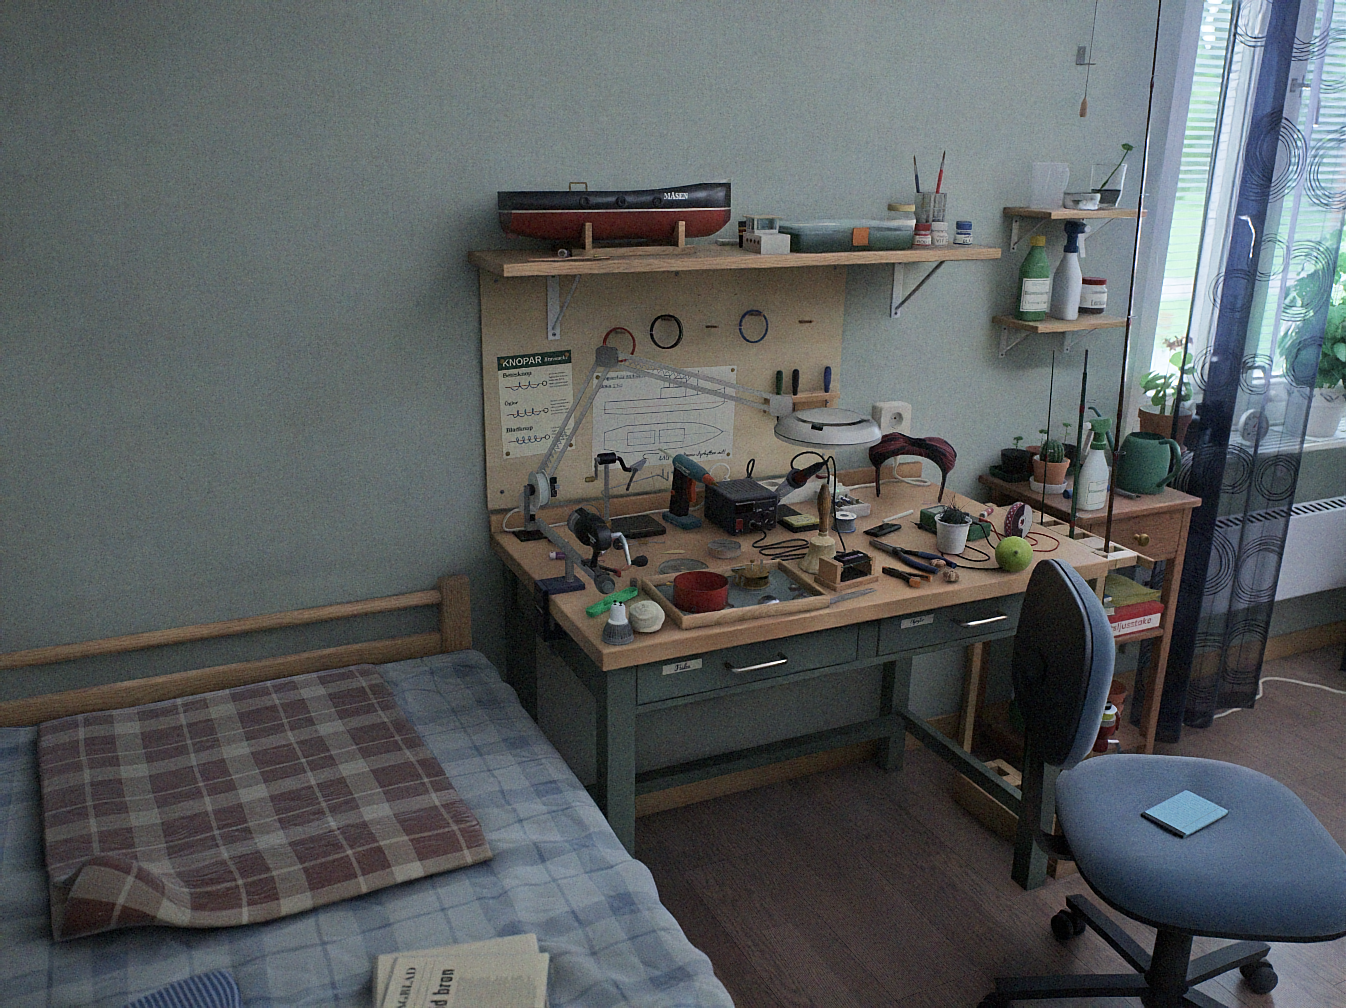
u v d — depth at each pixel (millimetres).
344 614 2162
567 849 1603
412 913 1472
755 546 2203
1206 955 2062
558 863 1582
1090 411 2895
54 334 1864
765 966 2177
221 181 1904
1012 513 2239
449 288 2116
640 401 2335
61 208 1818
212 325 1961
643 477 2389
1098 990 1978
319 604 2182
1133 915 1727
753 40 2231
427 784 1719
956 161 2510
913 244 2314
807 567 2088
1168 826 1839
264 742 1845
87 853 1542
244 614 2127
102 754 1789
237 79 1871
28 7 1725
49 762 1766
